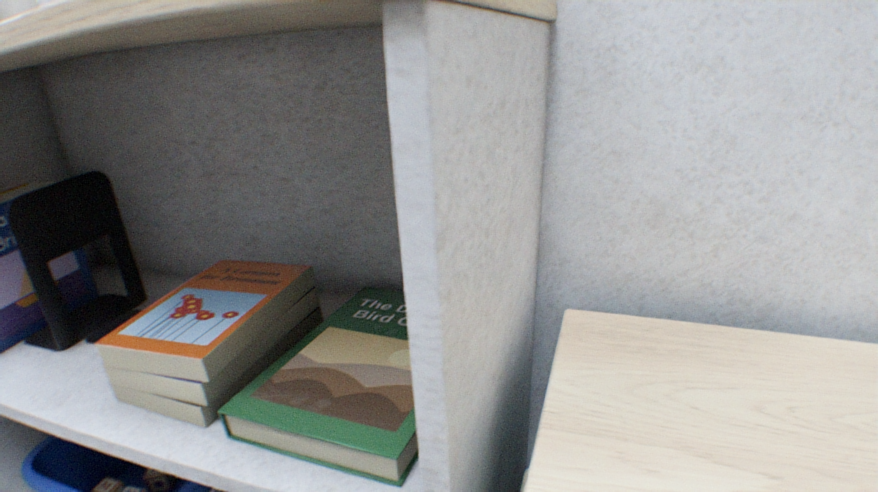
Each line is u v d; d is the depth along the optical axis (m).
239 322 0.410
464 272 0.256
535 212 0.461
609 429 0.347
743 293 0.482
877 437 0.329
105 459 0.698
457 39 0.202
